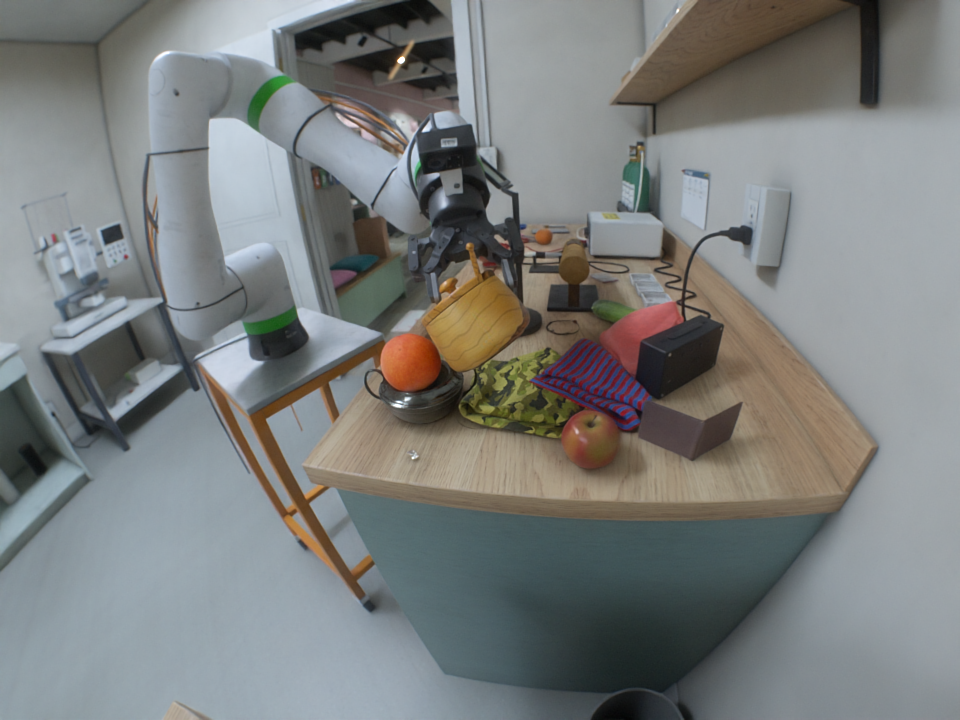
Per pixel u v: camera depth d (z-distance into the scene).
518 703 0.774
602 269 1.027
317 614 1.005
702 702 0.530
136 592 0.941
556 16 1.243
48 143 1.304
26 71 0.988
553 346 0.652
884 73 0.214
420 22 3.404
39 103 1.151
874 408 0.290
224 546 1.206
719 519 0.352
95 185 1.747
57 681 0.532
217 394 0.891
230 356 0.824
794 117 0.400
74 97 1.380
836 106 0.305
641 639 0.551
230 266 0.641
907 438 0.237
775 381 0.495
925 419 0.216
